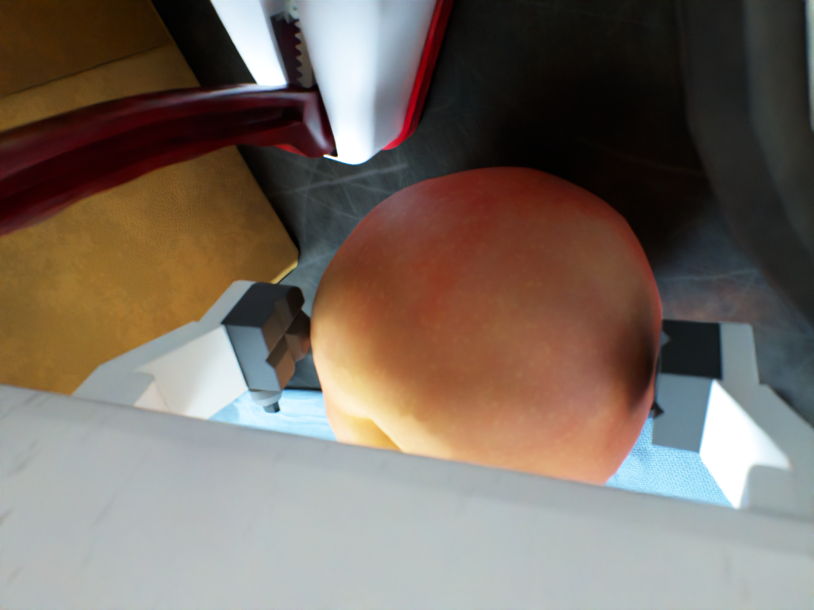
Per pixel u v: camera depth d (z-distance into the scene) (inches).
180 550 3.29
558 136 6.34
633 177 6.20
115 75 7.34
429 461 3.56
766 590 2.76
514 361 4.48
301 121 5.85
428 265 4.79
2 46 6.46
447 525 3.20
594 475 4.96
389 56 5.61
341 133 6.23
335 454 3.66
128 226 7.21
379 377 4.77
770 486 3.48
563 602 2.83
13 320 6.23
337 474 3.52
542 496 3.27
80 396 4.78
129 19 7.53
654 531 3.03
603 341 4.66
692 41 2.67
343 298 5.25
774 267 3.01
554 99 6.16
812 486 3.45
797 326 6.22
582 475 4.86
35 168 4.00
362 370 4.88
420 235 4.98
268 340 5.39
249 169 8.56
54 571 3.29
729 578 2.82
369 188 7.83
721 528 3.01
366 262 5.22
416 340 4.62
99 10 7.27
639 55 5.59
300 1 5.17
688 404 4.40
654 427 4.62
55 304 6.53
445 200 5.18
